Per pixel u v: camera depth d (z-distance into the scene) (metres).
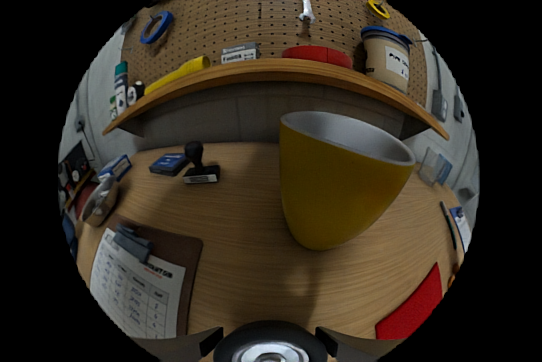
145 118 0.284
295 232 0.092
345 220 0.051
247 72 0.116
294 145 0.052
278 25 0.130
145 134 0.323
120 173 0.201
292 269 0.094
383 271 0.072
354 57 0.149
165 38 0.112
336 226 0.056
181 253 0.096
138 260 0.073
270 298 0.074
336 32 0.118
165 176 0.207
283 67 0.110
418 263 0.054
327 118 0.097
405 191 0.158
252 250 0.110
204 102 0.268
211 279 0.084
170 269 0.079
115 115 0.168
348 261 0.092
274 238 0.120
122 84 0.118
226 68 0.112
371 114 0.239
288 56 0.118
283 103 0.263
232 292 0.076
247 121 0.297
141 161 0.277
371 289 0.062
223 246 0.112
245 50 0.128
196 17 0.092
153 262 0.079
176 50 0.150
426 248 0.062
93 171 0.256
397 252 0.081
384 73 0.102
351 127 0.093
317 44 0.150
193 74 0.114
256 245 0.114
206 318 0.052
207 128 0.313
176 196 0.165
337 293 0.070
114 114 0.163
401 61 0.061
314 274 0.088
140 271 0.064
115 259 0.056
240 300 0.071
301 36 0.144
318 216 0.059
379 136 0.074
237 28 0.135
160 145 0.352
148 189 0.175
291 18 0.114
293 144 0.052
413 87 0.126
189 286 0.072
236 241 0.117
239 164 0.232
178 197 0.164
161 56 0.149
